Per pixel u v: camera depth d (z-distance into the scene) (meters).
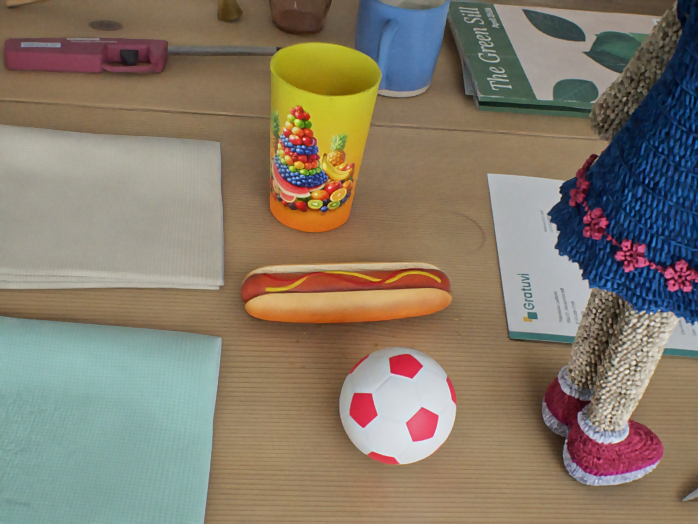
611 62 1.015
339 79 0.750
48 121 0.839
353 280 0.675
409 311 0.679
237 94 0.911
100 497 0.547
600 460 0.580
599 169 0.504
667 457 0.627
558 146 0.907
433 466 0.599
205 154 0.800
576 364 0.593
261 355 0.654
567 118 0.949
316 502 0.568
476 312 0.714
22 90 0.872
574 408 0.607
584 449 0.582
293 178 0.730
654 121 0.467
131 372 0.611
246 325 0.675
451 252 0.765
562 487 0.598
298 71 0.743
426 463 0.600
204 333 0.664
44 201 0.745
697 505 0.600
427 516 0.570
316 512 0.563
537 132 0.922
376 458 0.573
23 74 0.893
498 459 0.609
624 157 0.482
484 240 0.782
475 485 0.591
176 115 0.870
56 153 0.779
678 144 0.453
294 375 0.644
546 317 0.714
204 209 0.763
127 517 0.539
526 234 0.790
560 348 0.694
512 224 0.800
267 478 0.577
